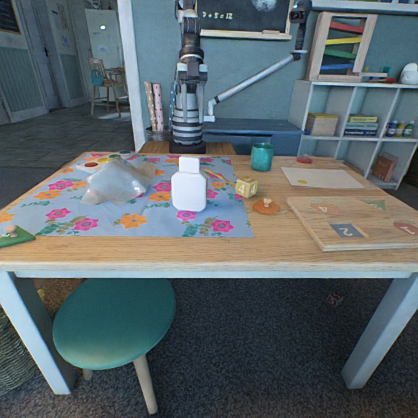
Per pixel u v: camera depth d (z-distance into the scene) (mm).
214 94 1905
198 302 948
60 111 4761
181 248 427
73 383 679
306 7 862
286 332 851
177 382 703
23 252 404
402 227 502
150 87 1771
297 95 1792
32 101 4125
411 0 1606
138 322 548
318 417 642
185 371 729
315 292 1012
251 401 668
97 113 4702
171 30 1694
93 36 5370
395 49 1794
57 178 669
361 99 1934
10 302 477
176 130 1051
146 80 1842
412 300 513
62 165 2200
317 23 1536
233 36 1645
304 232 483
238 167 800
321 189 668
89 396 665
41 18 4509
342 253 430
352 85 1574
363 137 1769
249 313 913
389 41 1768
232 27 1688
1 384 652
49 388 678
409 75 1636
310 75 1638
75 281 1019
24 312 493
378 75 1736
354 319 906
